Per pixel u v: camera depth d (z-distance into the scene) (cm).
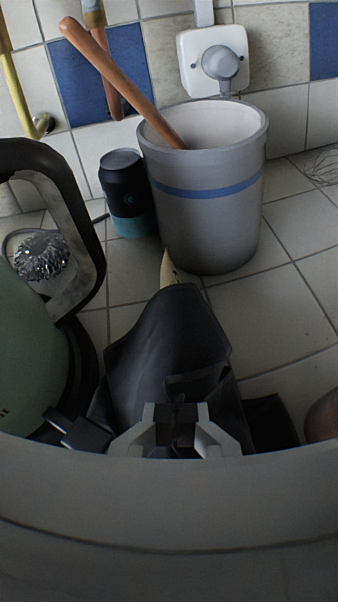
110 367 19.6
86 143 39.3
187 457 9.6
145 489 5.5
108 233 37.0
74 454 7.1
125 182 30.3
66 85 35.3
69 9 30.9
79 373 19.9
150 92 36.8
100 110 37.3
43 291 30.0
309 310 21.7
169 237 27.6
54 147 39.1
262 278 26.3
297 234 29.9
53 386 16.3
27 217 43.2
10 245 37.9
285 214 33.2
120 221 33.3
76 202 17.4
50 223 40.9
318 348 18.4
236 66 29.6
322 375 16.4
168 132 20.0
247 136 28.1
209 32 30.4
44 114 36.3
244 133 28.4
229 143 30.9
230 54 29.0
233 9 32.7
